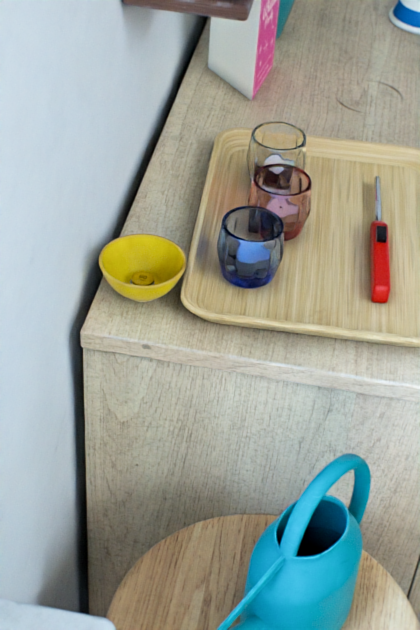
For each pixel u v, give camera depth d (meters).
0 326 0.839
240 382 1.084
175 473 1.190
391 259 1.180
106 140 1.115
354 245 1.196
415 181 1.303
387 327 1.092
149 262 1.131
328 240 1.200
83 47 0.960
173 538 1.089
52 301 0.993
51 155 0.909
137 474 1.203
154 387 1.110
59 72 0.894
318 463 1.140
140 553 1.295
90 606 1.384
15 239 0.842
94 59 1.008
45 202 0.914
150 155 1.393
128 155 1.246
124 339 1.062
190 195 1.258
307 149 1.336
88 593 1.451
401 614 1.037
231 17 1.065
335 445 1.118
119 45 1.106
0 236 0.802
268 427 1.118
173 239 1.190
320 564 0.935
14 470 0.952
